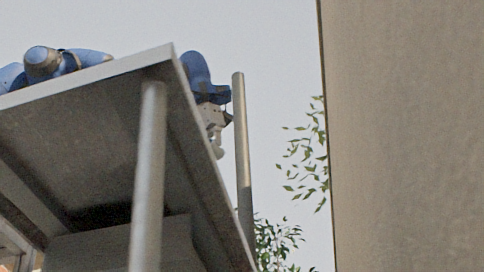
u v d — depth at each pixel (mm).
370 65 830
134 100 807
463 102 396
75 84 785
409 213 675
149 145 688
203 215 1101
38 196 1080
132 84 777
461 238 453
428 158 532
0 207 1157
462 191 431
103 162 1003
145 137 698
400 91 625
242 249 1215
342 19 1131
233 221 1105
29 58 1373
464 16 365
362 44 885
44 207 1109
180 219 1082
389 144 755
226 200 1035
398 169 711
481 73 349
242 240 1185
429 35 463
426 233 590
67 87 789
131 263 605
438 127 477
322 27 1762
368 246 1245
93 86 826
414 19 508
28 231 1258
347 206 1748
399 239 782
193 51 1391
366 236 1260
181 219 1081
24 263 1297
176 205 1071
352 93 1140
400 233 766
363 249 1383
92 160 1000
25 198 1081
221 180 1002
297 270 3273
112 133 925
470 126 387
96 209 1160
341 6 1115
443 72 437
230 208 1069
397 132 681
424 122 528
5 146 976
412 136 594
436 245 550
